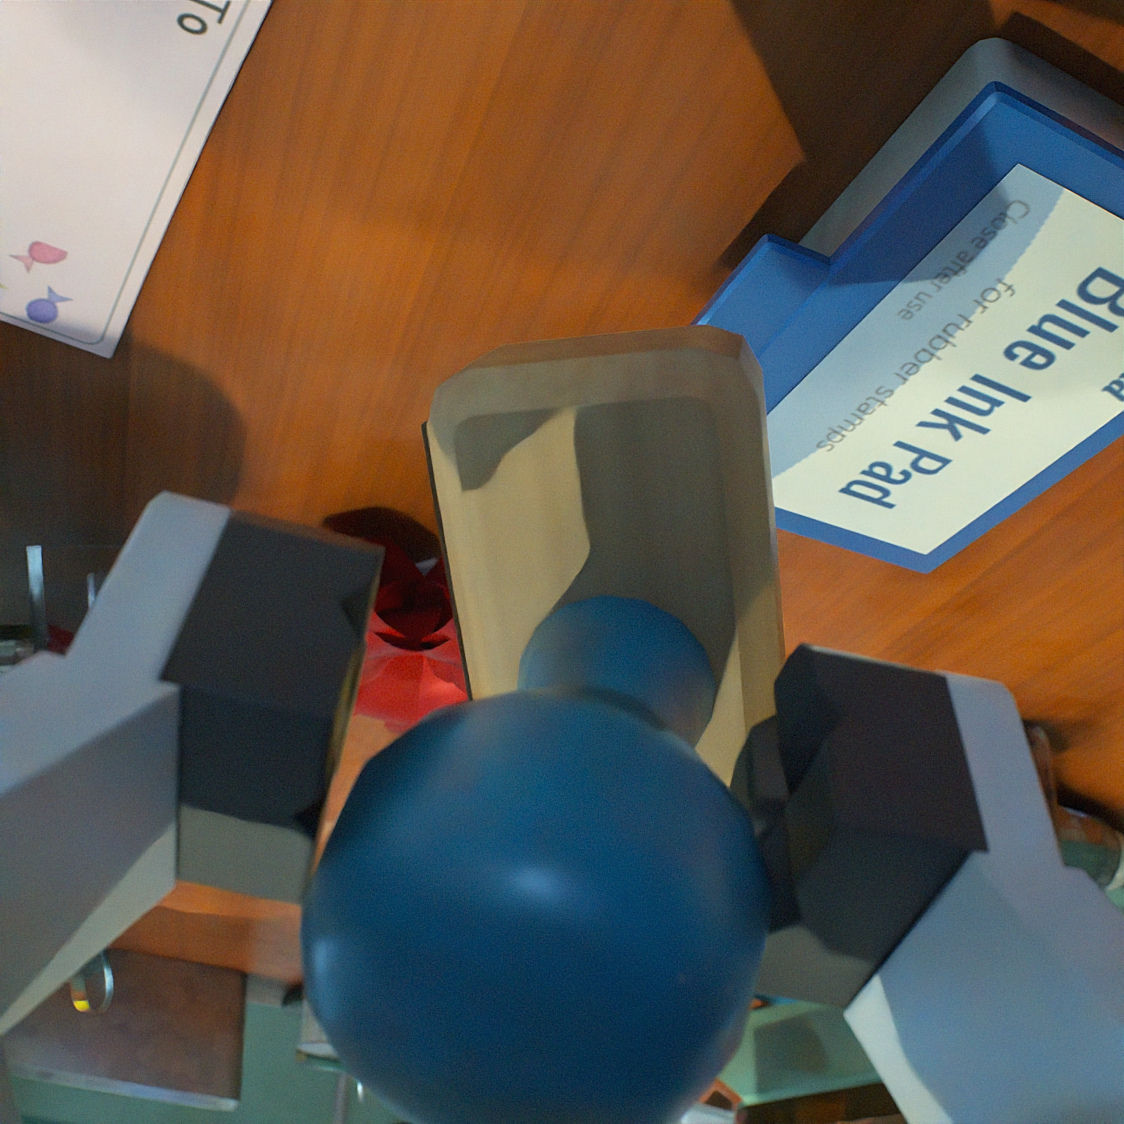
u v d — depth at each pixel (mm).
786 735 76
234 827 67
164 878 69
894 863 65
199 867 70
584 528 92
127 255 182
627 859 56
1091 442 183
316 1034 639
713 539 90
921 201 144
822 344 169
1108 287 153
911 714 72
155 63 150
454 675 270
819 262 156
